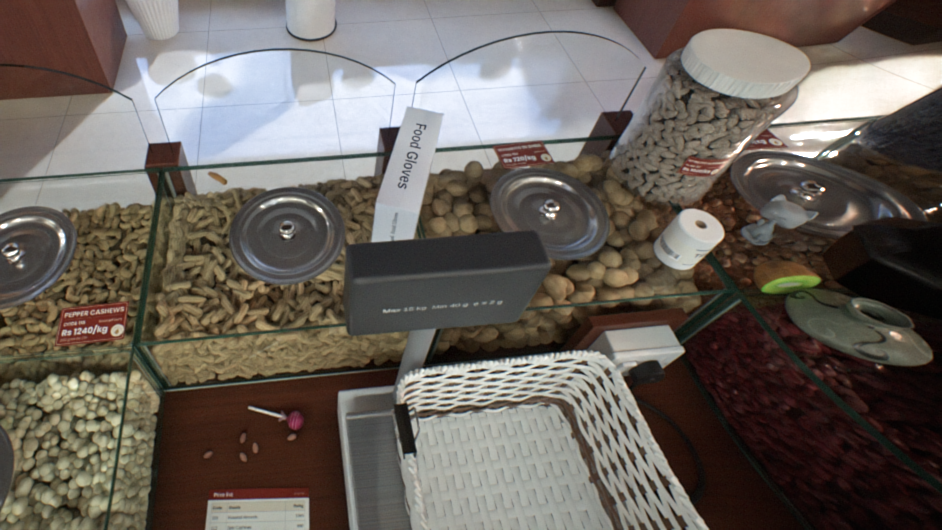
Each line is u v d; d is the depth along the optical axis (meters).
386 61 2.606
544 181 0.922
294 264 0.815
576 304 0.767
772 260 0.767
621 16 2.832
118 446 0.643
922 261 0.724
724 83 0.716
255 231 0.856
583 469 0.679
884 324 0.691
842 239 0.787
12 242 0.813
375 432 0.715
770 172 0.938
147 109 2.374
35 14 2.106
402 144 0.809
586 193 0.895
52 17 2.124
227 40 2.725
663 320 0.785
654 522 0.572
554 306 0.765
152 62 2.601
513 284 0.474
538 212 0.878
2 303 0.763
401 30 2.780
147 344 0.732
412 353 0.613
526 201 0.895
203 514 0.757
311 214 0.879
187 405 0.856
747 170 0.933
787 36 2.581
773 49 0.744
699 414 0.848
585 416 0.668
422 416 0.713
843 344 0.705
